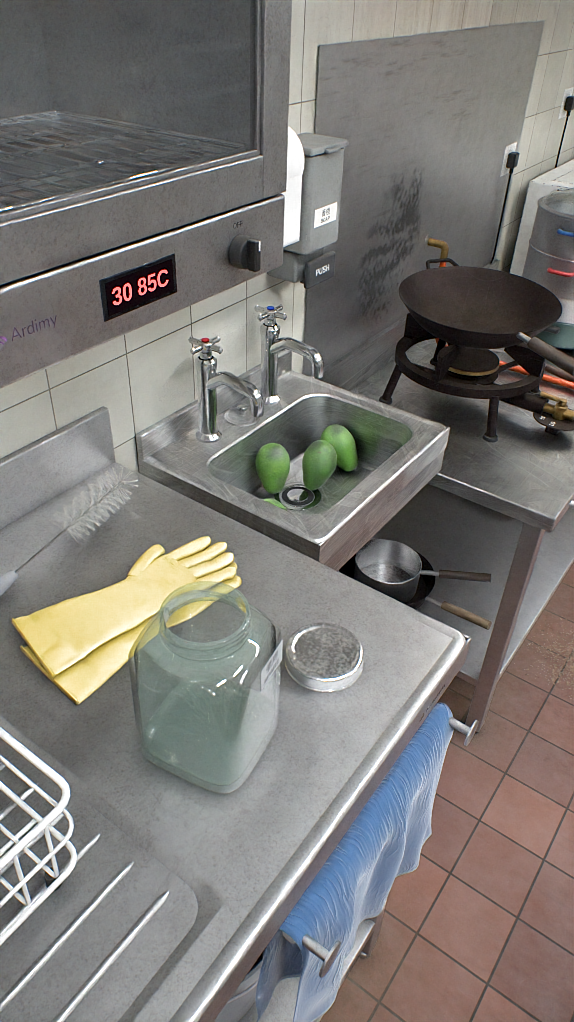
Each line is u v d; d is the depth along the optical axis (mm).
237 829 705
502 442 1627
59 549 1025
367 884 856
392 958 1444
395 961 1440
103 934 633
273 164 718
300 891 691
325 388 1484
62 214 544
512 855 1616
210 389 1251
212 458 1273
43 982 602
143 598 931
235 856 684
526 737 1863
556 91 2212
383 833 817
